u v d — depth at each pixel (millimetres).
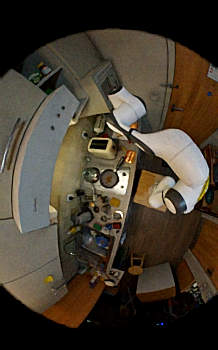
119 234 821
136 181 1707
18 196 135
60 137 234
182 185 233
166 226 1433
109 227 773
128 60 255
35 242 241
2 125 79
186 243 1213
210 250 540
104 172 899
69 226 885
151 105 779
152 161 1642
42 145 182
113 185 864
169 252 1309
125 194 844
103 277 965
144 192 919
